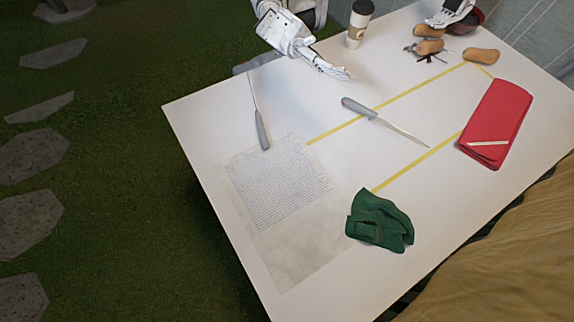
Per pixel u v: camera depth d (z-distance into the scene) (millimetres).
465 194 722
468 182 740
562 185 626
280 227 653
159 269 1303
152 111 1747
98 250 1329
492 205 711
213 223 1422
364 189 709
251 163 732
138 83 1854
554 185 650
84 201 1442
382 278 610
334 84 889
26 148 1571
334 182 718
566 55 1134
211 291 1269
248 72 895
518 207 672
